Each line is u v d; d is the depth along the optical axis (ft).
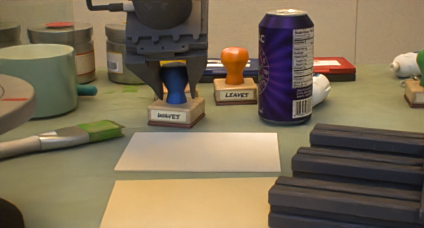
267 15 2.281
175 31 2.094
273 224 1.535
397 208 1.432
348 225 1.479
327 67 2.949
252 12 5.766
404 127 2.307
